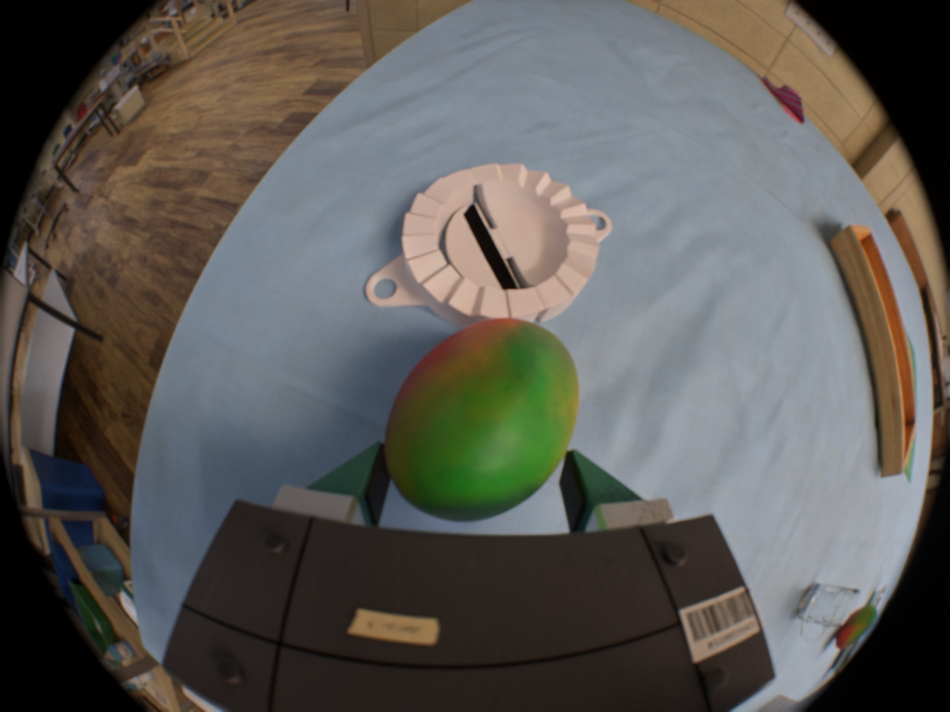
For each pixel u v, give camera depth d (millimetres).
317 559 62
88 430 855
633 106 246
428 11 800
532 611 55
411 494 94
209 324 176
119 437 880
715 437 175
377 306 184
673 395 180
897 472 126
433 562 65
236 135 1269
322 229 194
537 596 58
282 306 181
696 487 168
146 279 1054
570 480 117
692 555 62
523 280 184
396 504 160
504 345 106
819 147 327
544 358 108
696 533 68
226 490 154
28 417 559
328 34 1586
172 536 141
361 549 66
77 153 1598
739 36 416
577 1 346
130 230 1120
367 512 104
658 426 176
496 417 87
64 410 844
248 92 1386
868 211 314
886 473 150
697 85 284
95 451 839
